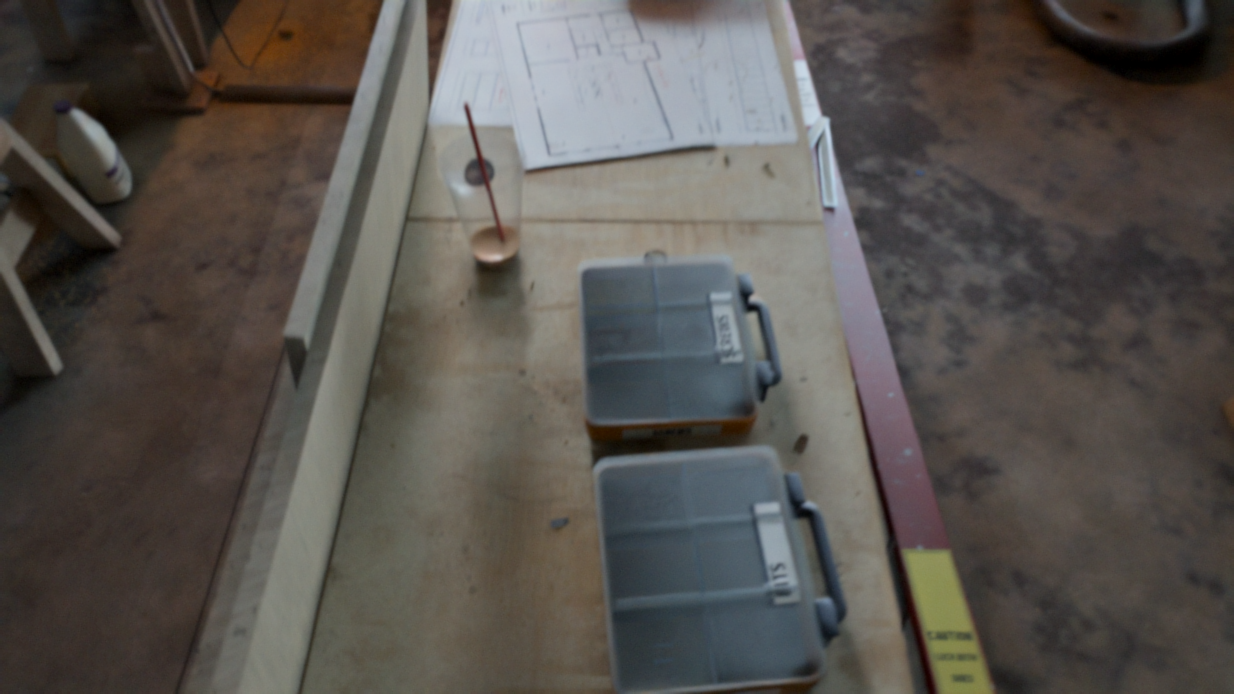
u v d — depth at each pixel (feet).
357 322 2.995
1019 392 7.104
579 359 3.411
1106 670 5.778
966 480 6.618
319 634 2.761
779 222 3.873
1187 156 8.827
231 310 7.634
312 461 2.522
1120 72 9.665
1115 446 6.800
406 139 3.700
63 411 7.004
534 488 3.069
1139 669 5.784
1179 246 8.082
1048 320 7.558
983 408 7.011
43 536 6.358
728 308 3.352
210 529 6.382
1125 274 7.877
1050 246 8.088
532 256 3.746
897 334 7.467
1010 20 10.282
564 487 3.072
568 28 4.762
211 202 8.451
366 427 3.222
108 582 6.144
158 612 6.014
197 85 9.456
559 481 3.086
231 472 6.665
